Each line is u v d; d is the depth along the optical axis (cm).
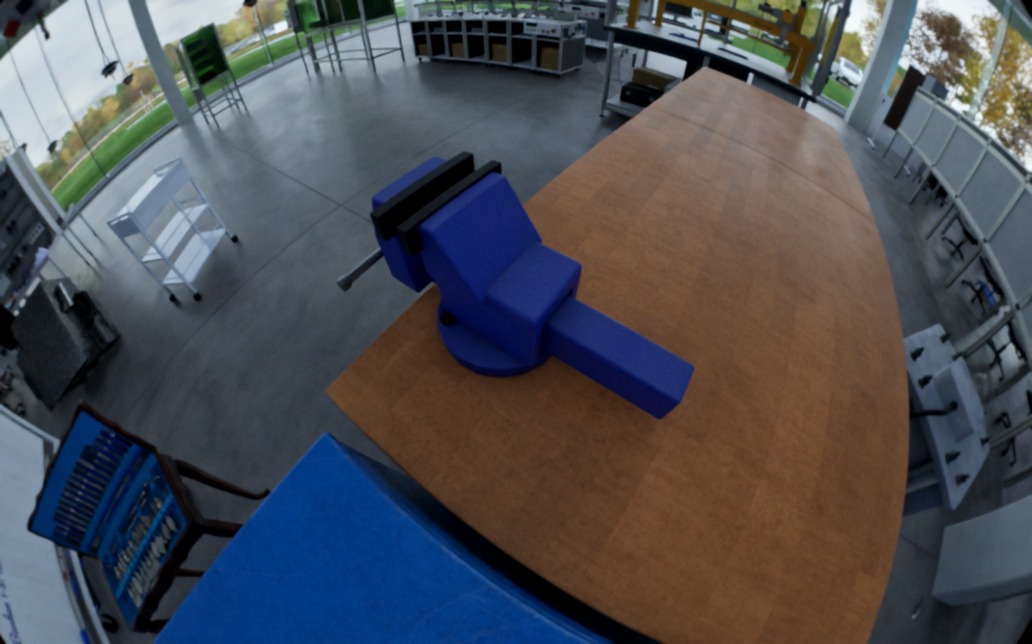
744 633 18.4
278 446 119.0
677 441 30.7
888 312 38.8
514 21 322.8
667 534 25.6
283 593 18.3
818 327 37.7
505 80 358.2
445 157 241.4
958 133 129.4
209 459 112.1
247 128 360.0
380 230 27.5
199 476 71.8
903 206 249.9
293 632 16.4
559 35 307.7
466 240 27.2
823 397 31.7
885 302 40.1
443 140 259.9
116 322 160.7
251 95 512.4
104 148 1093.6
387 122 293.9
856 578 18.0
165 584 40.2
